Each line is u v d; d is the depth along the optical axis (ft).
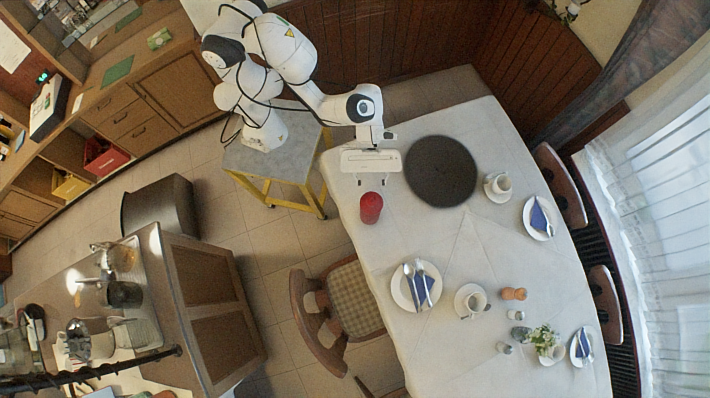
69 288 2.935
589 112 3.693
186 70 4.838
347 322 4.077
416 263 3.364
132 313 2.842
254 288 5.774
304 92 2.457
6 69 2.532
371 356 5.295
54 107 3.655
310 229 6.101
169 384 2.592
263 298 5.708
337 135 6.719
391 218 3.600
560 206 5.240
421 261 3.364
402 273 3.342
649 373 2.846
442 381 2.975
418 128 3.952
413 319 3.231
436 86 7.060
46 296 2.882
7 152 3.833
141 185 6.599
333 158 3.863
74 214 6.466
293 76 2.067
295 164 3.840
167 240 3.414
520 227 3.485
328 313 4.167
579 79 3.998
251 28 1.729
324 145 6.656
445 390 2.936
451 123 3.962
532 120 5.883
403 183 3.725
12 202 4.310
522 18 4.641
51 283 2.952
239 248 6.032
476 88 7.028
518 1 4.462
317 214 5.578
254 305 5.668
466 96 6.952
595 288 4.612
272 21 1.710
